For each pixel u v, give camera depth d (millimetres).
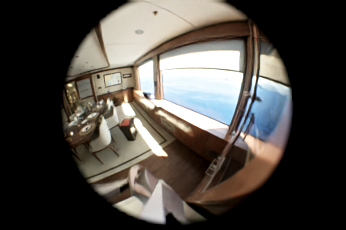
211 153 1040
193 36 798
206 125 1116
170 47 1170
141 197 51
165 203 52
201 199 123
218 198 62
